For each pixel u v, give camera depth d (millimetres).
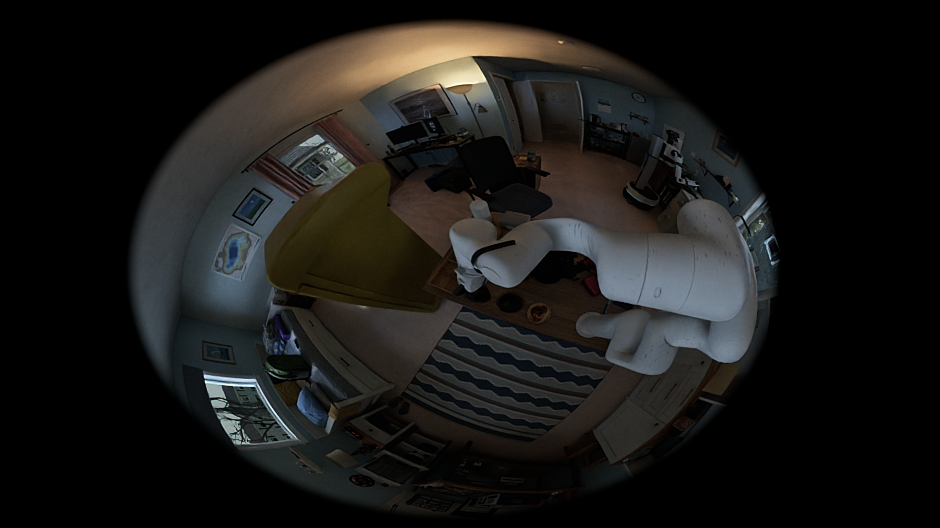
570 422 539
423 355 1306
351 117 1136
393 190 2743
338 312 1858
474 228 236
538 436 535
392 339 1466
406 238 846
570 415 599
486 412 873
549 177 1737
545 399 795
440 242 1782
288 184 1222
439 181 1996
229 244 854
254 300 1376
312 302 2145
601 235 109
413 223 2069
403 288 968
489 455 468
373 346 1492
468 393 1021
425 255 1055
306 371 893
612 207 1276
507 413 815
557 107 1426
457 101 975
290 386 787
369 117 1352
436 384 1135
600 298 486
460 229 239
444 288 711
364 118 1311
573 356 918
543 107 1635
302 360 991
